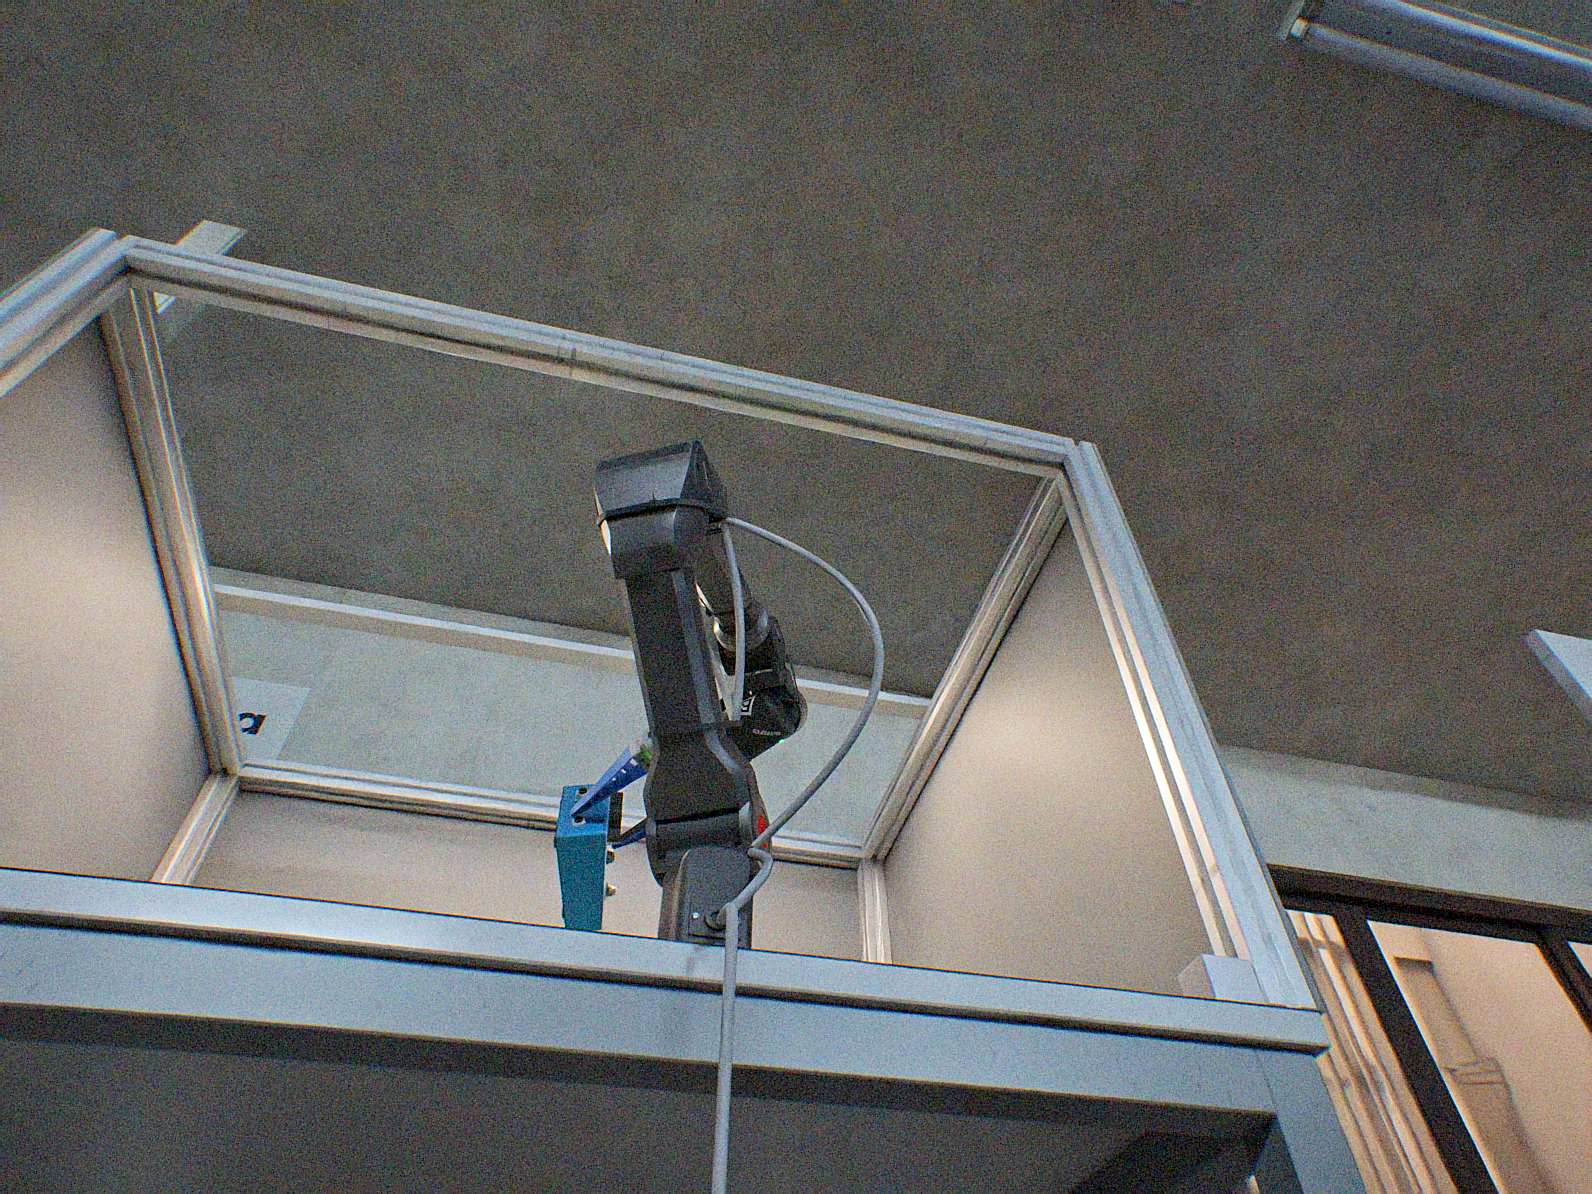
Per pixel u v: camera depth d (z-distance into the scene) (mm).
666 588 734
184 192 1895
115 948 543
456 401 2212
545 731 2454
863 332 2118
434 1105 724
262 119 1810
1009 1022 644
